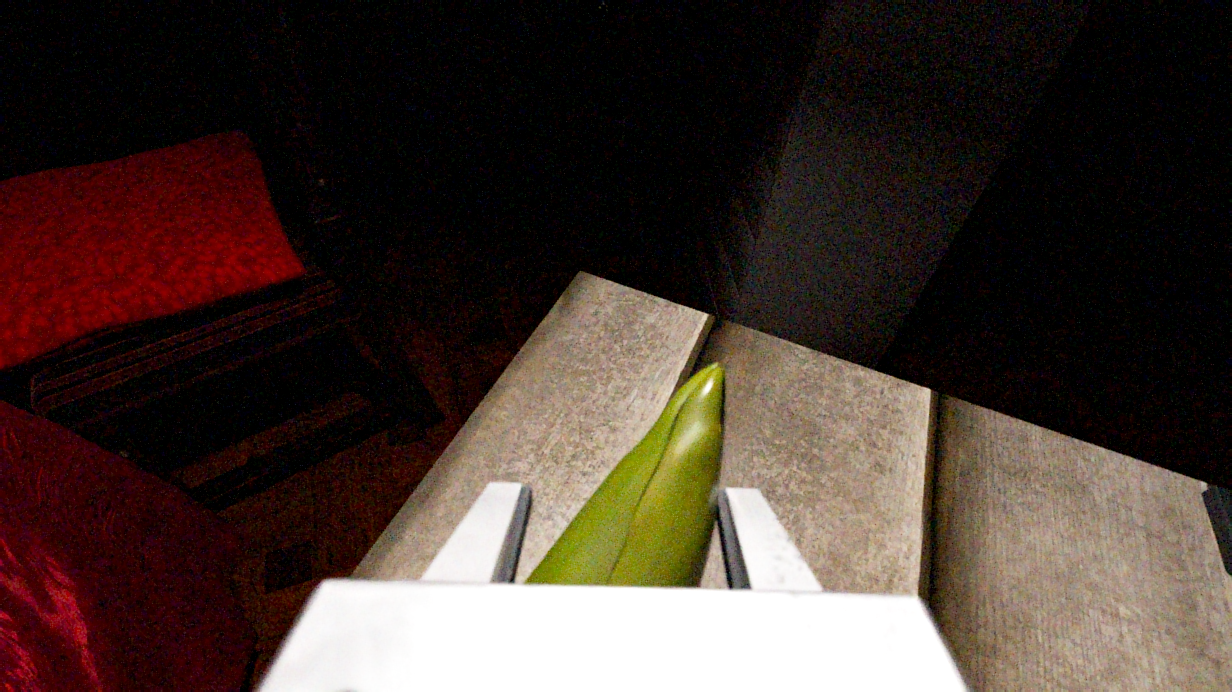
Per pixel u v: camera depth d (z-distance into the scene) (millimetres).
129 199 848
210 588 811
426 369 1358
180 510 725
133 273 760
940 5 764
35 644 509
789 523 354
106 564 655
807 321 1196
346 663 57
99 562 645
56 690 508
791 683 56
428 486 356
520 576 322
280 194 1037
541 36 1824
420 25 1679
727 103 1209
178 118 2057
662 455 111
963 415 421
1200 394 1463
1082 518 370
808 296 1141
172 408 1241
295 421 1238
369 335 983
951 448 400
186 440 1191
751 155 1058
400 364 1069
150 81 2231
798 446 393
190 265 781
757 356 447
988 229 1908
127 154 1883
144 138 1955
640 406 408
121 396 779
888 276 1117
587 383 419
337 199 814
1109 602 334
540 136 1821
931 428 411
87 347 774
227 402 1260
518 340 1439
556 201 1858
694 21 1603
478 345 1420
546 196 1874
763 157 994
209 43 1967
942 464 391
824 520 357
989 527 361
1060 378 1469
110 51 2384
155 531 705
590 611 63
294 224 981
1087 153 1839
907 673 57
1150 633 323
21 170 1148
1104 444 1336
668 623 61
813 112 858
